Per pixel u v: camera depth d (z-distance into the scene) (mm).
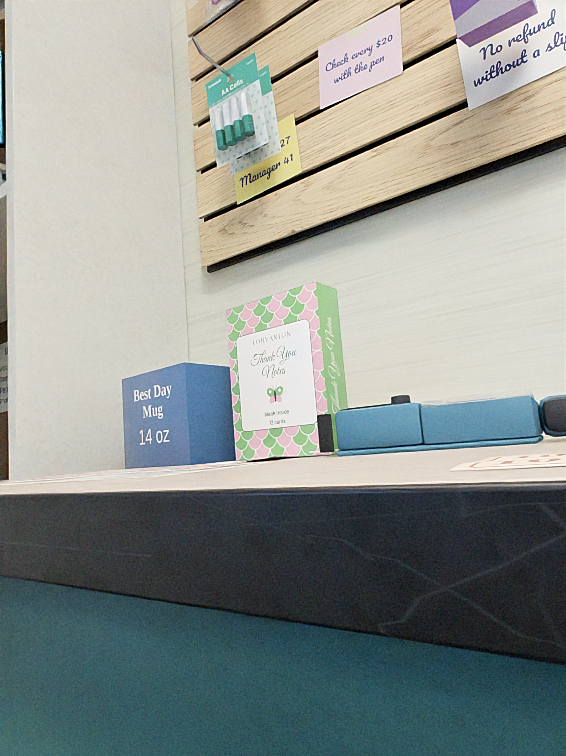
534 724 120
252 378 498
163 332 745
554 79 488
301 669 158
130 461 579
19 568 200
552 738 118
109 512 170
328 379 449
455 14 472
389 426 358
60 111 652
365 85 607
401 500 111
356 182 607
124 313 691
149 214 755
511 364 515
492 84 521
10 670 255
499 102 517
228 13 750
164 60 830
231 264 738
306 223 646
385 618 112
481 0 459
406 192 574
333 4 643
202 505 145
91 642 218
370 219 618
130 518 163
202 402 531
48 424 580
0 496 213
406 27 582
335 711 150
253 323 501
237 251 711
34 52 633
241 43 731
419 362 571
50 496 191
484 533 101
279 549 129
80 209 656
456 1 468
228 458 547
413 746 136
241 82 643
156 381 552
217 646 178
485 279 535
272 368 483
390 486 114
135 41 782
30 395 568
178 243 797
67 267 629
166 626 193
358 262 624
